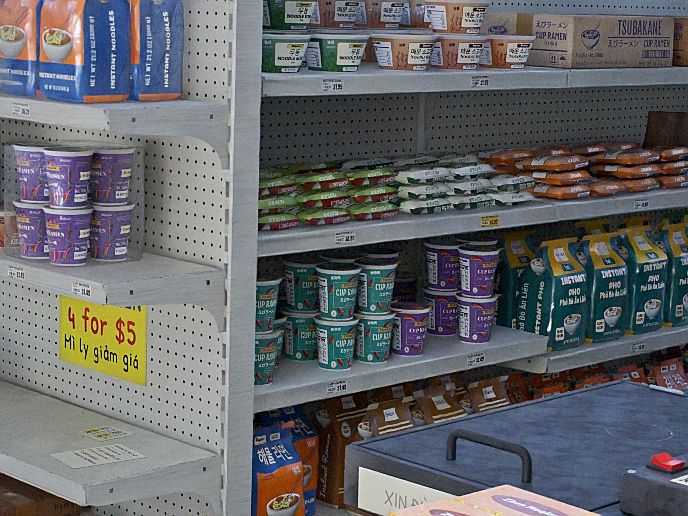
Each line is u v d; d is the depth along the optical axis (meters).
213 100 3.081
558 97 4.395
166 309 3.241
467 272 3.679
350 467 1.740
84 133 3.383
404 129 3.999
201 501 3.217
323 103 3.799
